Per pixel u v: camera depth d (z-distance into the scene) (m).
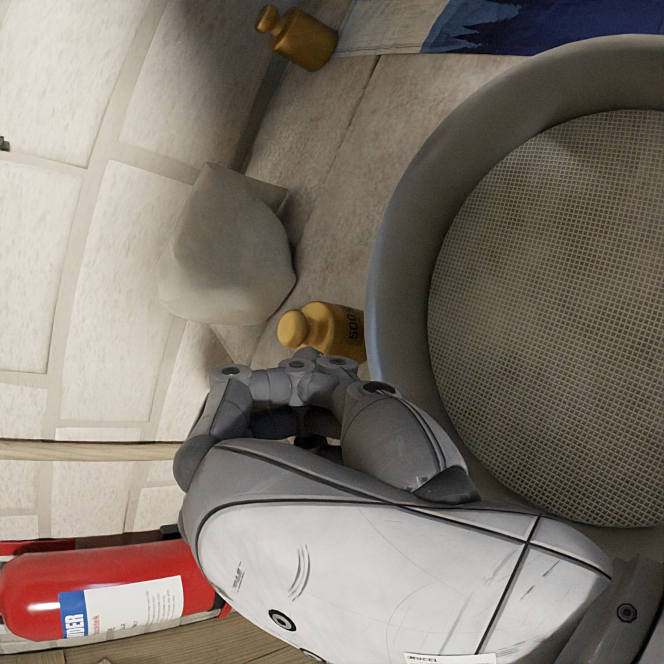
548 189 0.172
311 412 0.163
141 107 0.355
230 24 0.354
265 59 0.392
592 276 0.153
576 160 0.161
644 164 0.135
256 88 0.405
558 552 0.062
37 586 0.423
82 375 0.459
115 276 0.428
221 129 0.410
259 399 0.149
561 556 0.061
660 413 0.124
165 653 0.826
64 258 0.387
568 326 0.160
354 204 0.289
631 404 0.134
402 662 0.064
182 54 0.347
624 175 0.143
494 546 0.065
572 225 0.162
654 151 0.131
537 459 0.162
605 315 0.147
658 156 0.130
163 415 0.560
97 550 0.538
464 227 0.209
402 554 0.068
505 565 0.062
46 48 0.276
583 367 0.152
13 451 0.414
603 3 0.146
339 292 0.289
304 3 0.381
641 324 0.134
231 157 0.433
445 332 0.212
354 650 0.072
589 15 0.153
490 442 0.182
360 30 0.307
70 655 0.701
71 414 0.474
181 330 0.513
